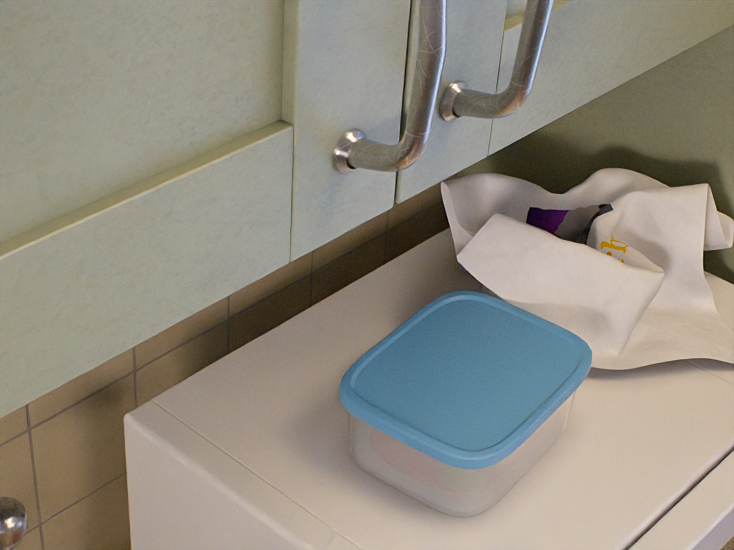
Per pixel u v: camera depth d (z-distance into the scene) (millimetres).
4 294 474
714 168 1102
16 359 493
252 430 909
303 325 1009
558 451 912
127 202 502
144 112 499
